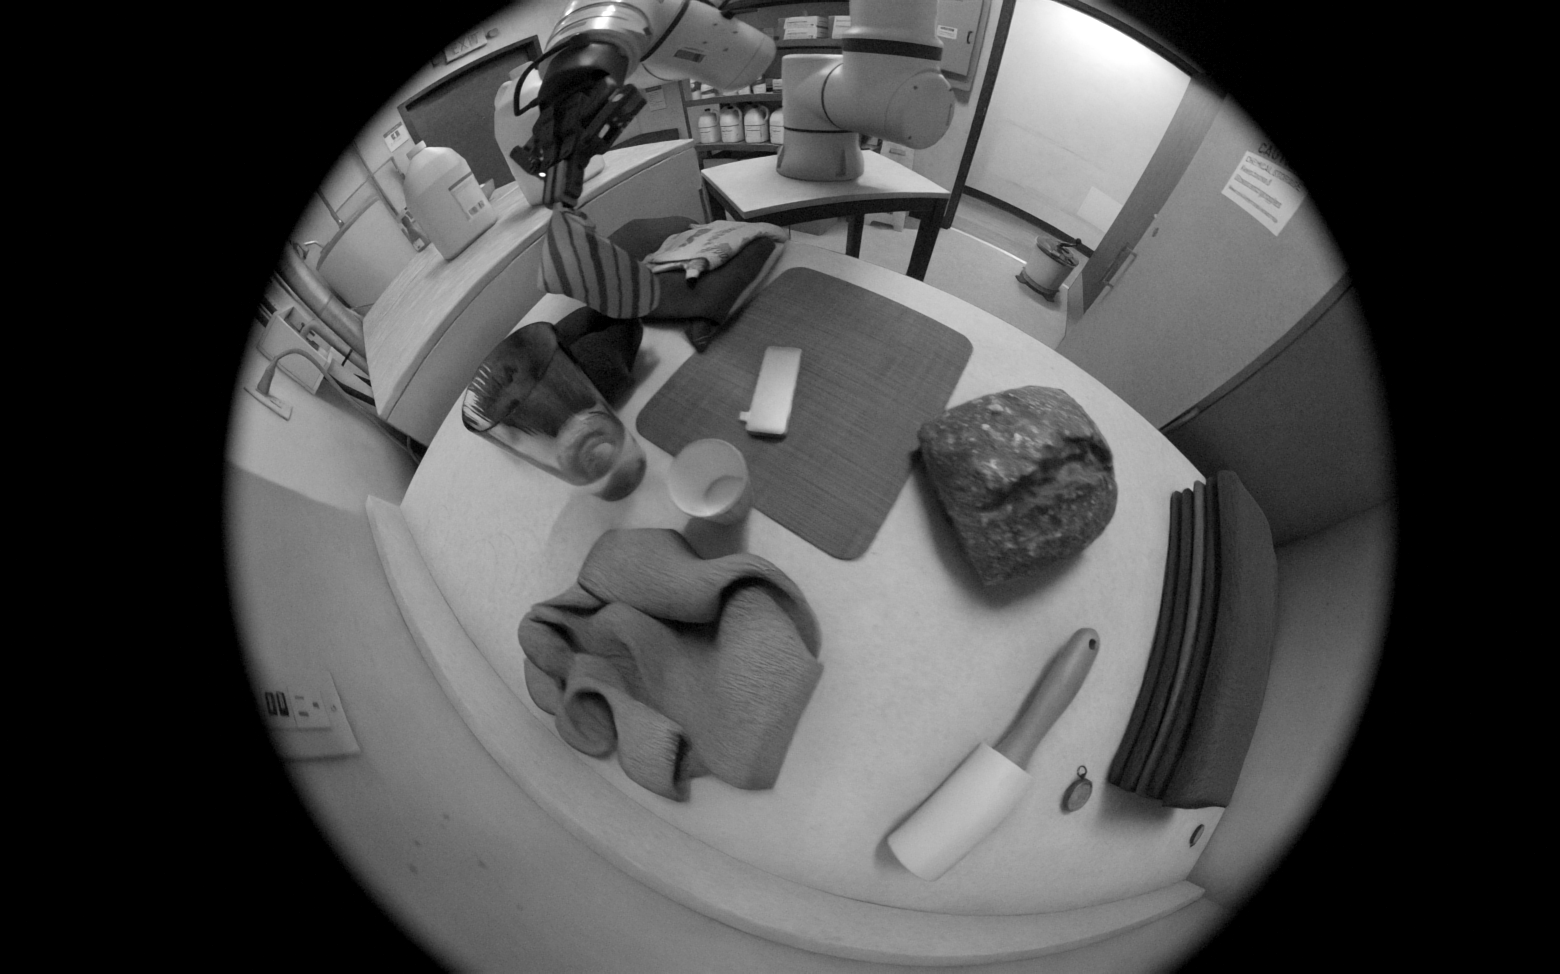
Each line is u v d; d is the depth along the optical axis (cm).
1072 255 135.7
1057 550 17.9
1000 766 15.5
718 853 16.4
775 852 17.0
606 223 38.6
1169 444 28.3
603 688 17.2
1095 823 15.9
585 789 15.7
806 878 16.2
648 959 5.4
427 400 26.4
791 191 45.7
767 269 32.1
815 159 43.3
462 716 13.5
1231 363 18.4
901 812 18.2
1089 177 128.9
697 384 28.1
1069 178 142.2
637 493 25.2
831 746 19.9
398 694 9.5
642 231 36.1
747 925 10.5
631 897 9.7
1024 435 18.1
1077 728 19.5
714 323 29.2
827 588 23.3
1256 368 14.4
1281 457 16.5
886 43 14.8
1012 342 31.1
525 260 30.3
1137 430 28.5
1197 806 8.7
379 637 11.0
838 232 175.0
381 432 33.6
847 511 24.8
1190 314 26.4
